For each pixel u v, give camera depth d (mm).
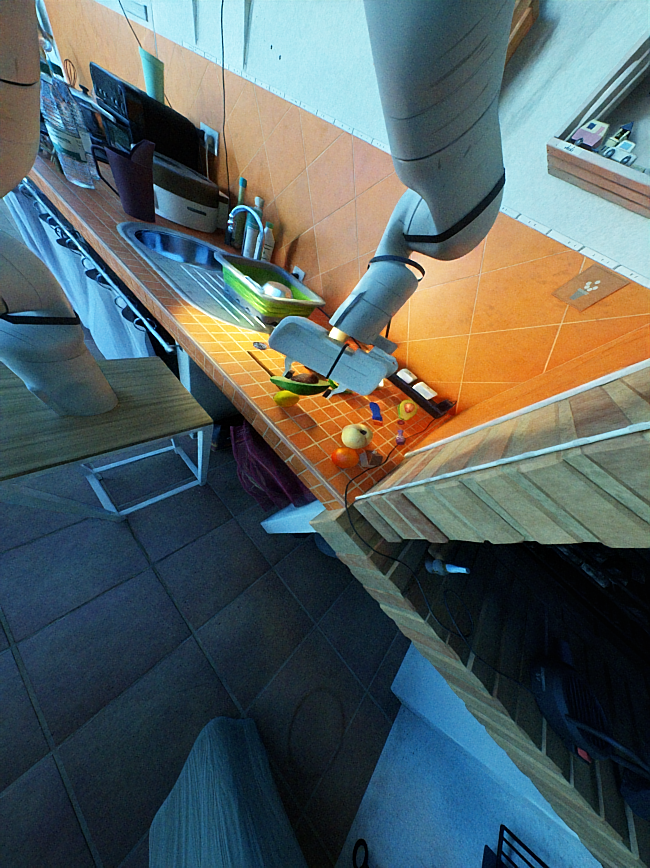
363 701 881
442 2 101
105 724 639
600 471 185
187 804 570
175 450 1131
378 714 874
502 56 124
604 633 498
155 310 659
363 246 838
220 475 1223
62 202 785
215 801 542
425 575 428
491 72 126
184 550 957
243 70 839
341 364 341
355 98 672
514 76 487
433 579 431
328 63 676
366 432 518
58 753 589
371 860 618
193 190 951
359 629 1027
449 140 149
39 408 390
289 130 823
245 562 1016
